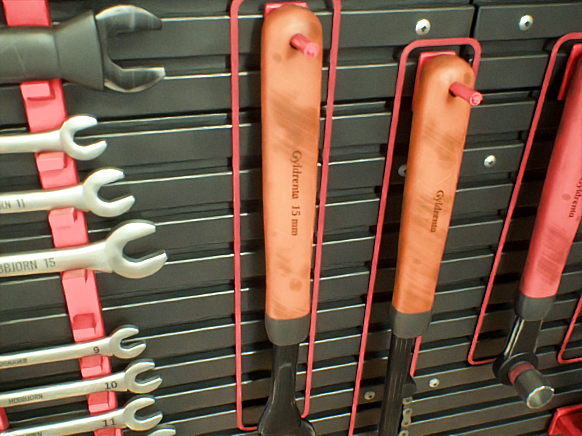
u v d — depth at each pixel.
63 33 0.281
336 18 0.334
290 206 0.353
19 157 0.333
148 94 0.332
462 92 0.331
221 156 0.363
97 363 0.385
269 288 0.387
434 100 0.346
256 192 0.383
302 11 0.306
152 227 0.354
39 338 0.402
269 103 0.324
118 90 0.304
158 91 0.332
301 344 0.468
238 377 0.467
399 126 0.383
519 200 0.443
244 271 0.415
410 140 0.371
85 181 0.329
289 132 0.330
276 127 0.329
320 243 0.416
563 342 0.547
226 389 0.473
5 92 0.313
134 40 0.315
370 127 0.378
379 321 0.475
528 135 0.423
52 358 0.387
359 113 0.373
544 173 0.446
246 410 0.492
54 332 0.403
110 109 0.331
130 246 0.381
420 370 0.531
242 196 0.382
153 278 0.399
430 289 0.418
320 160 0.386
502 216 0.454
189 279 0.407
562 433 0.598
